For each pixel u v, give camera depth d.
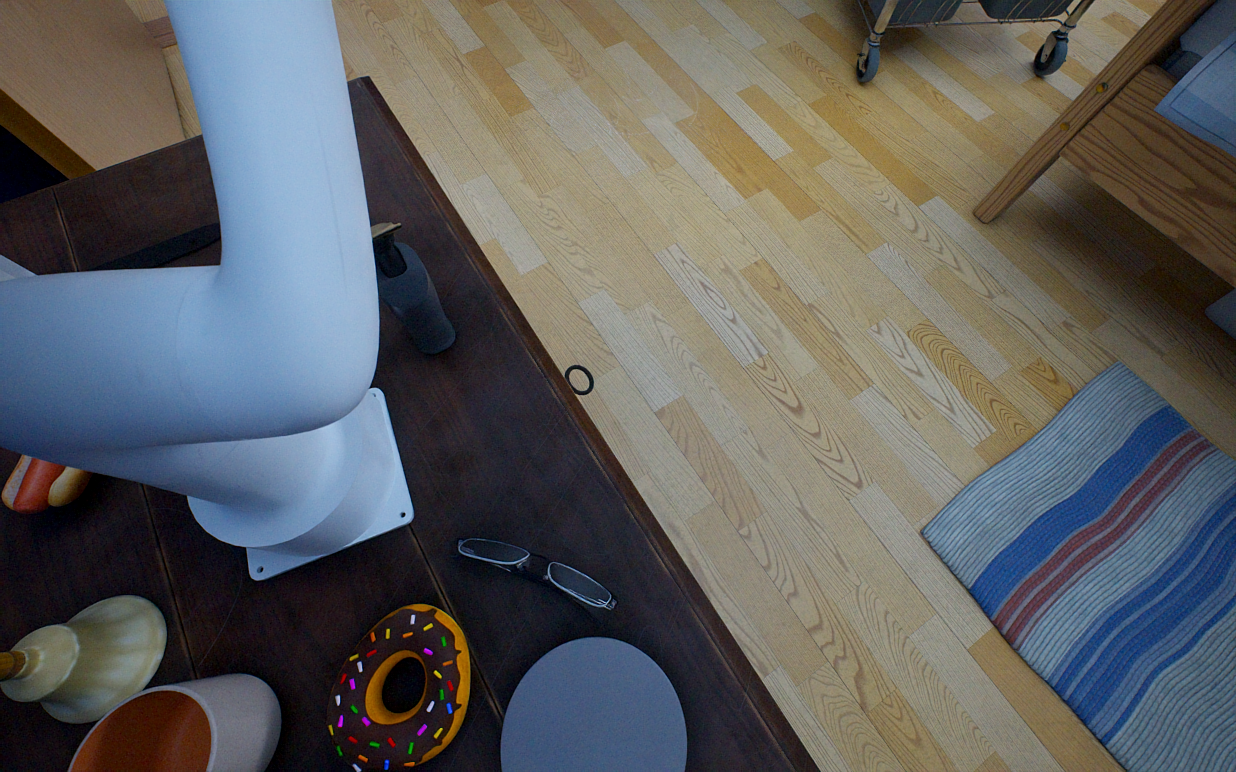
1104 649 0.879
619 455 1.001
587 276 1.160
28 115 0.766
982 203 1.222
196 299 0.217
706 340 1.103
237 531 0.379
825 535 0.950
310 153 0.207
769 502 0.971
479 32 1.480
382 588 0.435
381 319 0.536
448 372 0.514
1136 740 0.827
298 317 0.213
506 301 0.554
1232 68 0.778
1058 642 0.879
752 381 1.068
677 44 1.479
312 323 0.218
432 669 0.381
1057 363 1.101
